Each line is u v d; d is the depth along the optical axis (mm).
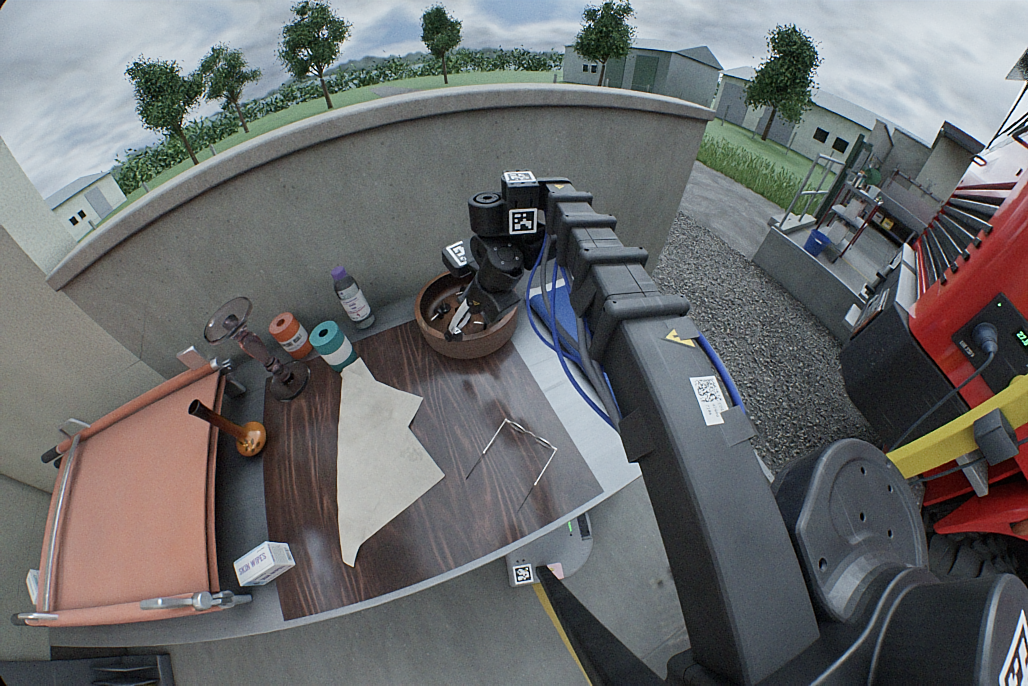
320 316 713
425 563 390
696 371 137
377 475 476
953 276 366
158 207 288
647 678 111
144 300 371
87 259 220
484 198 293
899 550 64
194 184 314
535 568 786
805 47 7502
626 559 912
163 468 317
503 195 282
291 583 332
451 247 405
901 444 567
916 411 509
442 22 20760
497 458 513
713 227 3598
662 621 746
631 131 721
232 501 401
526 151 653
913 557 58
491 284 352
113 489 253
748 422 116
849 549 72
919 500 501
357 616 732
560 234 237
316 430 524
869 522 79
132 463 302
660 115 707
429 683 606
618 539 963
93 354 318
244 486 426
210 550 272
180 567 223
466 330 686
